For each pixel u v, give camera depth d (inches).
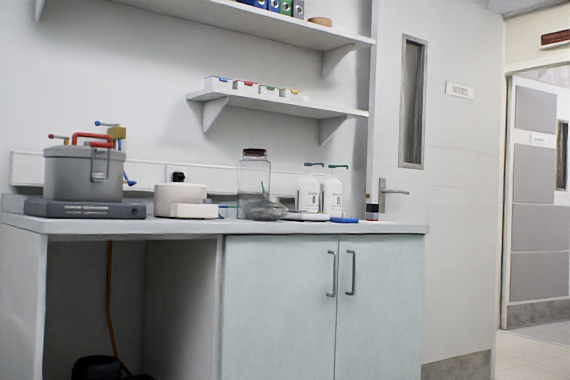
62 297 74.40
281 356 69.00
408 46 113.23
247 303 66.11
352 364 75.81
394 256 80.32
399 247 80.90
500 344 160.62
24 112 72.01
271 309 68.09
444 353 113.33
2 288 67.41
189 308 69.46
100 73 77.58
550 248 192.27
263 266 67.37
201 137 86.60
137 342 80.41
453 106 114.39
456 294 115.57
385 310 79.36
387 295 79.57
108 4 78.14
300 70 97.54
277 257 68.54
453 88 114.05
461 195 116.30
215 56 87.90
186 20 85.00
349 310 75.42
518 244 182.31
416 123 109.43
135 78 80.46
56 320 73.98
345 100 103.59
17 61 71.49
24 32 71.94
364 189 106.53
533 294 187.02
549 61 166.50
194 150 85.93
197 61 86.11
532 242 186.52
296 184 91.02
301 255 70.66
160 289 76.55
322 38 91.79
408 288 82.06
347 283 75.17
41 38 73.12
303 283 70.88
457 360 115.90
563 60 163.11
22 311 58.32
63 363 74.54
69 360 74.98
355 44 93.73
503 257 180.48
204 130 86.11
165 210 69.91
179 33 84.35
